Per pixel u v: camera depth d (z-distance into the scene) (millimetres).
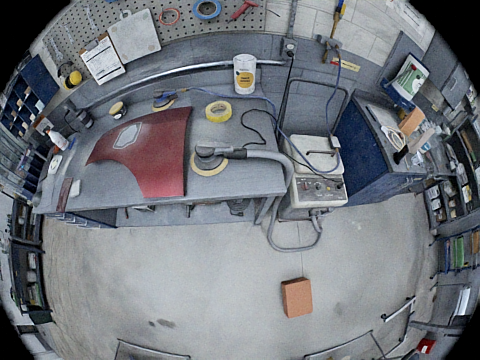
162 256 1349
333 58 570
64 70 284
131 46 395
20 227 830
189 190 578
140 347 981
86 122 692
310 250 1348
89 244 1359
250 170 599
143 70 594
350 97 825
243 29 456
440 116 557
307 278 1268
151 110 737
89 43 242
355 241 1350
